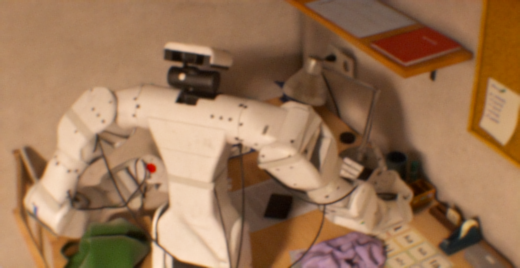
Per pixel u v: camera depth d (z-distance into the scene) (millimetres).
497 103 1742
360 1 2095
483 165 1888
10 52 2125
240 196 2170
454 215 1977
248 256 1696
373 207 1654
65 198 1548
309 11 2047
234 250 1586
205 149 1482
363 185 1608
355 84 2409
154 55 2399
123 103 1511
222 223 1543
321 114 2577
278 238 1996
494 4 1640
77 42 2229
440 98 1986
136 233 2402
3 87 2171
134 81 2411
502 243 1897
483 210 1942
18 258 2527
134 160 1861
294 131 1432
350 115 2505
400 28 1924
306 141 1425
